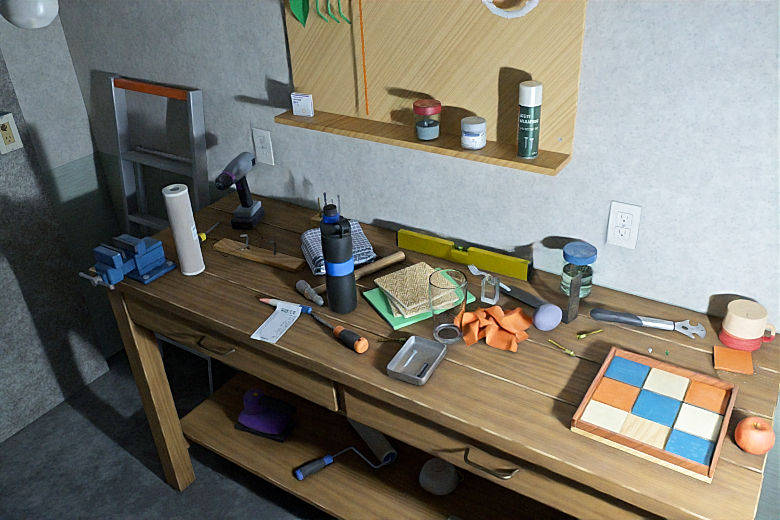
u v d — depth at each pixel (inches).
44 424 103.70
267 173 86.45
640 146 58.49
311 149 80.24
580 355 57.57
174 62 86.50
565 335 60.05
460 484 79.50
